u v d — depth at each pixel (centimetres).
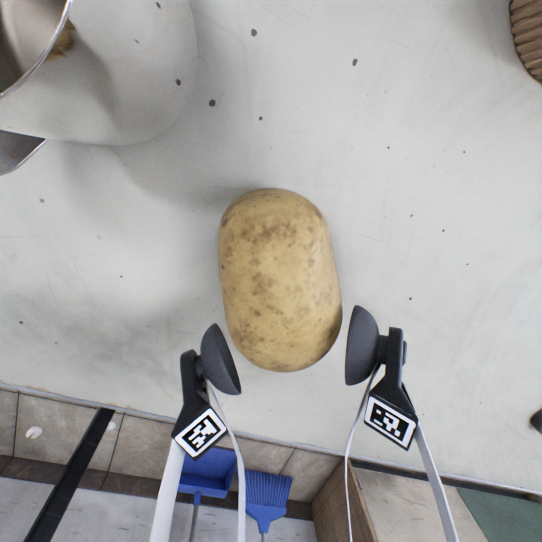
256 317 12.5
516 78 15.8
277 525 142.4
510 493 167.1
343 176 17.2
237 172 16.7
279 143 16.2
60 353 20.7
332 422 25.7
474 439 28.3
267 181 17.0
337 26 14.3
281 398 24.1
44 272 18.2
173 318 20.2
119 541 115.7
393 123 16.3
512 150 17.4
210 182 16.8
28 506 114.7
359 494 125.7
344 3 14.0
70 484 60.2
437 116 16.3
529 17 14.0
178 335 20.8
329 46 14.6
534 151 17.5
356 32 14.5
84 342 20.5
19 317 19.3
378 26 14.4
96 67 6.9
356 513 123.3
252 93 15.2
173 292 19.4
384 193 17.8
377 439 27.1
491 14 14.6
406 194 18.0
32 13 13.2
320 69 15.0
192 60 13.0
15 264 17.9
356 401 24.9
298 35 14.3
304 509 153.2
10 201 16.4
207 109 15.3
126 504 127.1
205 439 13.0
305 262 11.9
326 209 17.9
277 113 15.6
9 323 19.4
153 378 22.2
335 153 16.7
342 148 16.6
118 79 8.0
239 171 16.7
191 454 12.8
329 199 17.7
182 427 12.1
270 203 12.2
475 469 30.3
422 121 16.3
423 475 154.4
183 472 138.7
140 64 8.5
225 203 17.3
